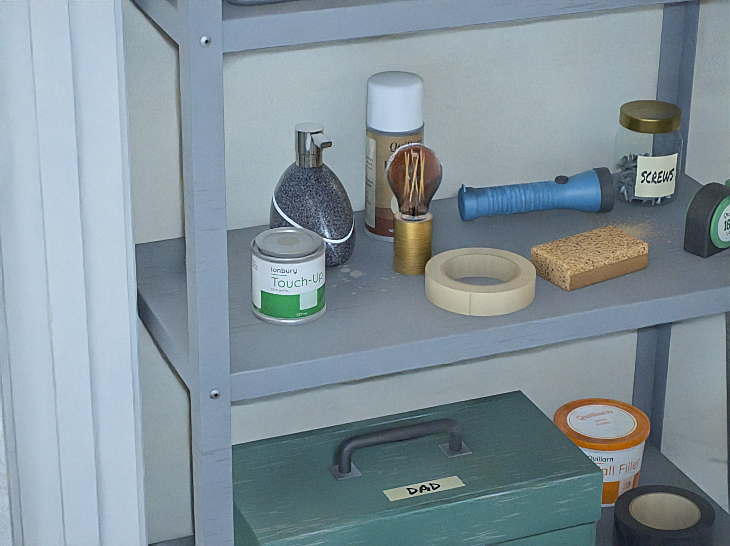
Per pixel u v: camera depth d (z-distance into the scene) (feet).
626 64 7.029
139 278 6.234
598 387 7.594
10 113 5.504
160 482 6.955
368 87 6.380
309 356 5.719
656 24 7.011
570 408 7.405
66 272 5.737
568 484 6.444
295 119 6.579
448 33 6.681
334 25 5.282
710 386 7.827
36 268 5.732
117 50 5.587
